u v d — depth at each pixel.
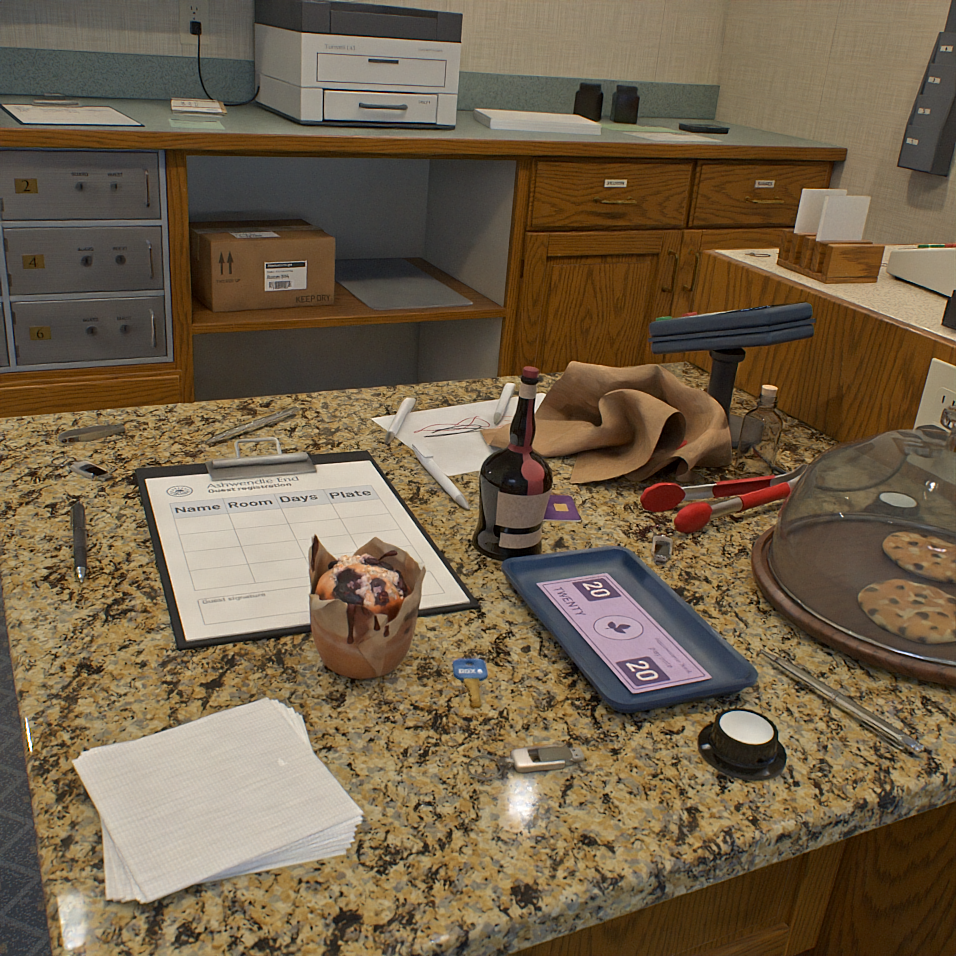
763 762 0.672
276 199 2.791
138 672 0.720
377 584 0.709
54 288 2.126
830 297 1.218
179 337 2.272
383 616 0.702
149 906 0.540
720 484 1.034
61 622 0.767
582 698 0.732
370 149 2.246
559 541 0.945
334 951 0.524
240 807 0.598
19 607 0.781
